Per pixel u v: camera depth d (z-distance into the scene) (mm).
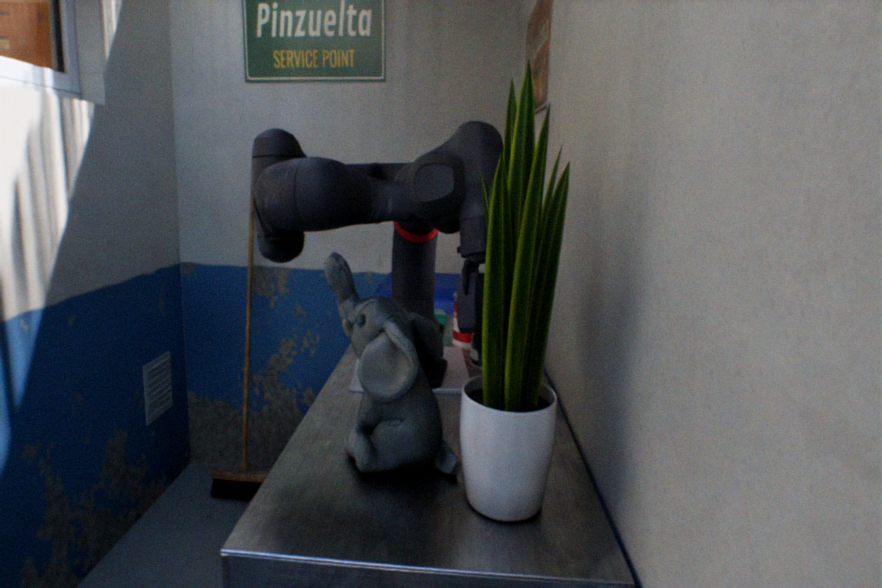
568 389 1106
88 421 1948
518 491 727
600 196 906
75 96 1952
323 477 830
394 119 2427
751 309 429
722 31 492
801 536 357
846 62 330
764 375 407
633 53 751
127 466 2197
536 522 747
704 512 496
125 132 2113
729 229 469
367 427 855
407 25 2359
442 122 2419
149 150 2286
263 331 2619
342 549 674
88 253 1921
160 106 2358
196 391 2689
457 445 950
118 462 2135
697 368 522
